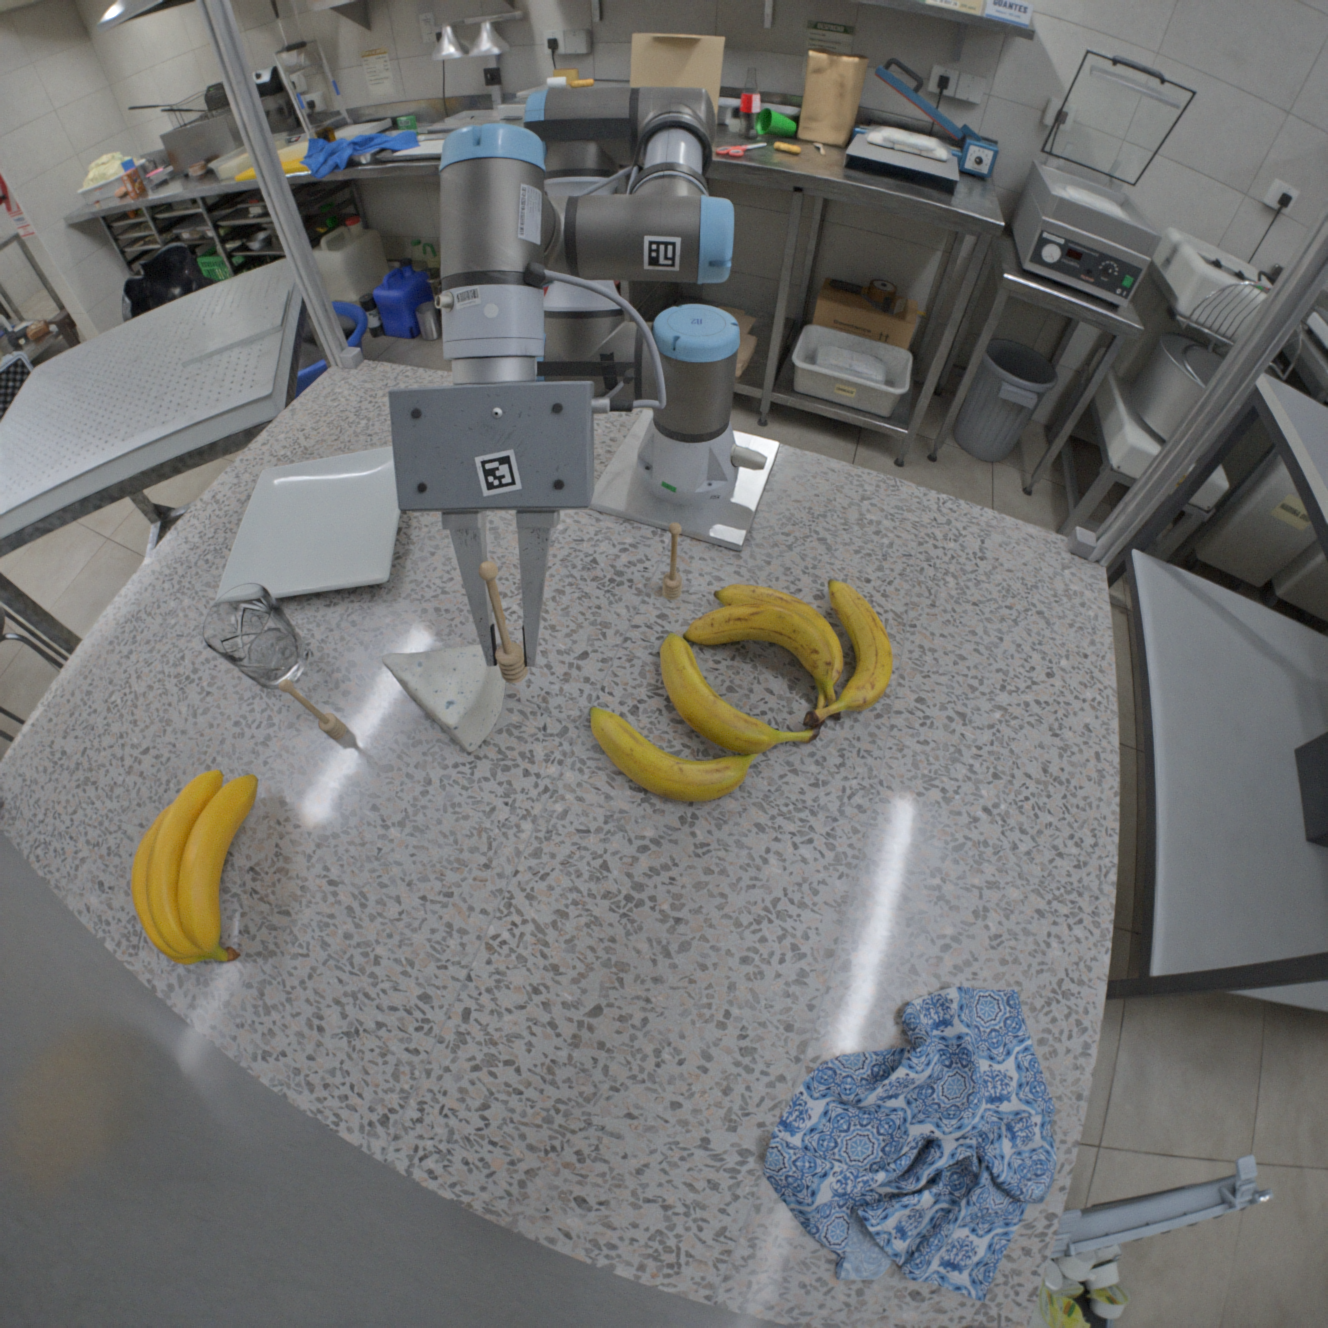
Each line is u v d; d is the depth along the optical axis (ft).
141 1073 0.920
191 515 2.382
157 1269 0.462
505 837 1.652
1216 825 3.344
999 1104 1.163
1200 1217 1.417
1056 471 6.408
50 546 5.989
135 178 6.214
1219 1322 1.883
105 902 1.464
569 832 1.662
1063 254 4.019
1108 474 4.890
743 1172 1.171
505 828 1.666
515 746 1.802
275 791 1.705
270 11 5.129
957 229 4.049
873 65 4.380
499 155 0.871
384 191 7.476
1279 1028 3.018
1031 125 4.210
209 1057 1.193
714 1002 1.411
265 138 1.884
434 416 1.083
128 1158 0.645
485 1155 1.190
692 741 1.810
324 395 2.823
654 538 2.236
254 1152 0.906
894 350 6.150
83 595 5.517
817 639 1.756
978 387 5.883
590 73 5.356
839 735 1.812
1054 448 5.540
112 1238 0.463
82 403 3.244
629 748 1.678
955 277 5.930
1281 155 3.098
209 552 2.252
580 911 1.543
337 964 1.438
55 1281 0.339
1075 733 1.788
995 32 3.640
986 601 2.082
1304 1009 3.050
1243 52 2.647
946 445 6.571
